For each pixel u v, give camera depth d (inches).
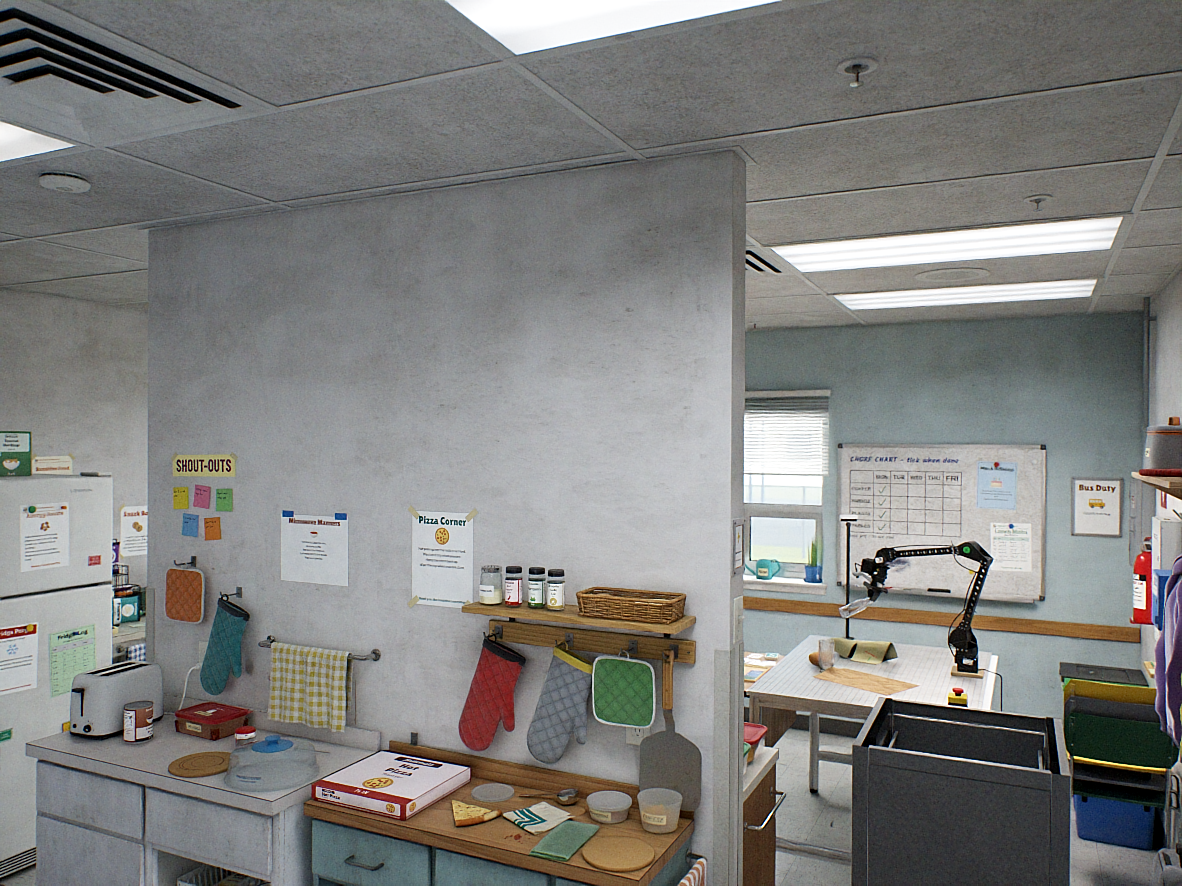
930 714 131.40
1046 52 68.34
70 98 76.64
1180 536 146.27
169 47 68.47
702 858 90.33
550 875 84.40
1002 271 154.54
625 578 96.12
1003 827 105.49
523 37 65.91
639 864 81.35
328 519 113.54
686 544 93.17
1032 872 104.22
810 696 145.26
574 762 98.78
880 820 111.31
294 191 107.66
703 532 92.37
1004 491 210.78
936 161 94.78
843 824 174.20
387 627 109.68
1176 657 118.16
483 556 103.76
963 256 141.55
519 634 101.00
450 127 85.34
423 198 107.28
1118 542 201.28
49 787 110.60
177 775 100.93
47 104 78.64
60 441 188.22
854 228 124.40
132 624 184.00
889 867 110.88
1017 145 89.56
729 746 91.13
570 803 95.23
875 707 128.94
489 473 103.40
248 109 80.61
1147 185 102.52
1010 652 210.72
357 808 93.88
